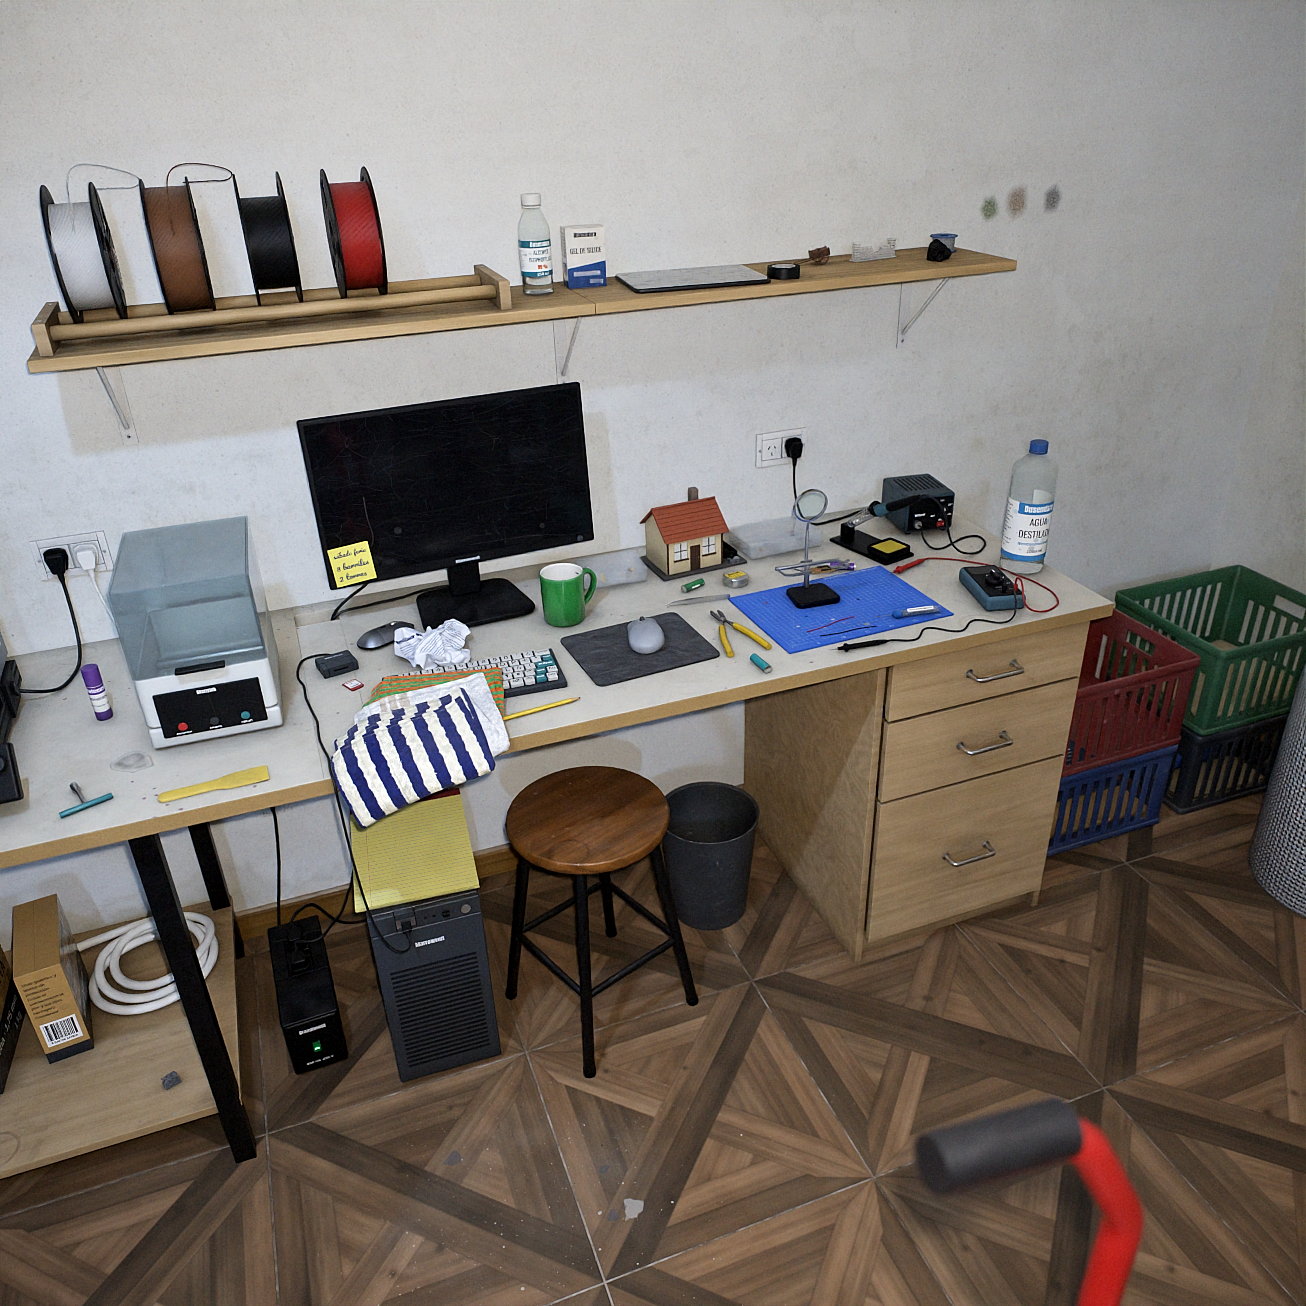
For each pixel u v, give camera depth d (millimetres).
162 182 1686
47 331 1540
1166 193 2359
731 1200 1778
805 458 2319
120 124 1633
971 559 2165
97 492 1852
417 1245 1725
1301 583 2688
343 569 1889
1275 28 2273
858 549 2208
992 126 2142
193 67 1634
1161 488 2748
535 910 2404
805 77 1969
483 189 1857
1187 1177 1791
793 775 2344
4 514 1815
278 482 1953
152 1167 1863
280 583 2037
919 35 2009
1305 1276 1641
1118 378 2539
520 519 1990
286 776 1563
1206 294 2522
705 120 1939
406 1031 1931
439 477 1901
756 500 2332
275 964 2088
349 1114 1946
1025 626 1920
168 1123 1781
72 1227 1770
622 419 2138
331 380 1907
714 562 2160
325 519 1847
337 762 1565
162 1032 1943
